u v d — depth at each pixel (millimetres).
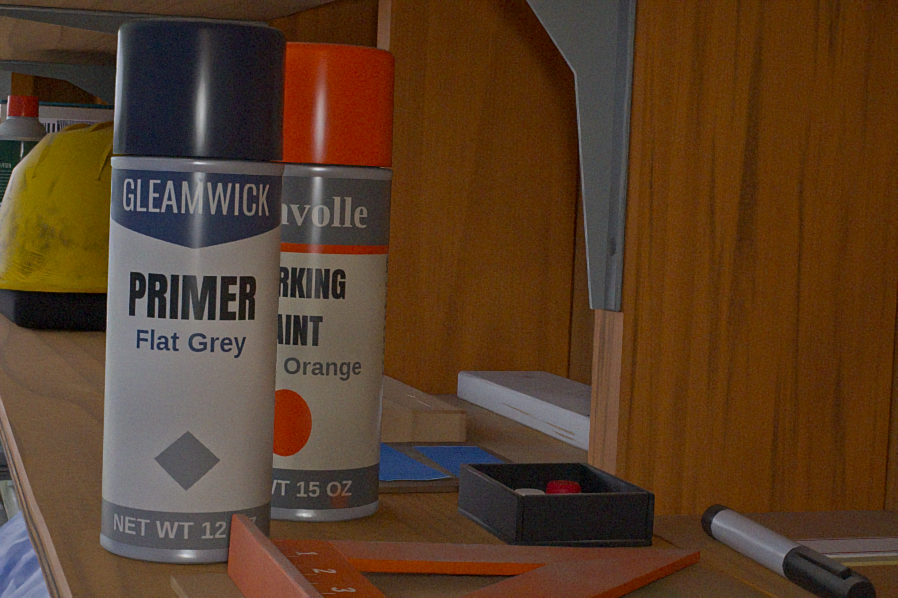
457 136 1138
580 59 746
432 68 1130
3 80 2382
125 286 621
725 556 674
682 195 747
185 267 612
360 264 706
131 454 622
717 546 693
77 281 1508
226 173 614
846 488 784
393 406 937
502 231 1153
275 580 517
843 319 776
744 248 758
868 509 788
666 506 756
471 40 1136
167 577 601
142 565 617
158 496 619
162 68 610
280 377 703
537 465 747
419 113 1129
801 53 759
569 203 1166
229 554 588
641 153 739
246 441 628
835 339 776
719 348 758
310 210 697
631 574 590
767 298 763
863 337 780
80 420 963
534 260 1162
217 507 622
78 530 670
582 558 610
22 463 816
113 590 579
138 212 616
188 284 613
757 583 630
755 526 668
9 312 1491
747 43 751
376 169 709
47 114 1942
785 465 773
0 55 2128
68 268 1513
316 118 695
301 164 698
